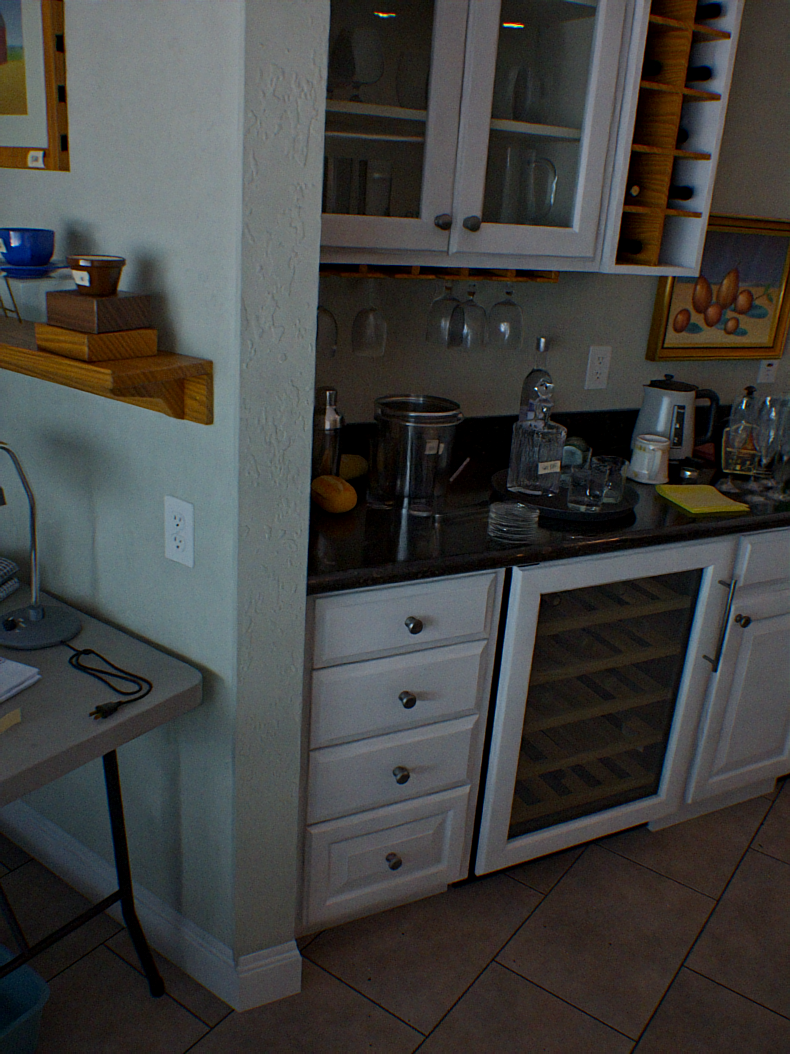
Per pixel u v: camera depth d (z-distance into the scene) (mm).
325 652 1632
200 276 1365
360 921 2032
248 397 1370
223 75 1246
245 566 1465
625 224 2040
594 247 1901
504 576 1809
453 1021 1797
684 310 2457
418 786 1849
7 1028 1560
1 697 1421
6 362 1697
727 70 1889
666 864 2277
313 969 1896
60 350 1346
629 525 1893
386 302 2077
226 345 1368
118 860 1673
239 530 1439
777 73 2358
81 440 1643
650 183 1957
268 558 1479
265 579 1490
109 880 1961
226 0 1211
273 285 1329
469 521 1848
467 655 1788
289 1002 1813
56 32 1400
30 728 1365
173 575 1580
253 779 1617
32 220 1573
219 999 1807
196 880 1775
